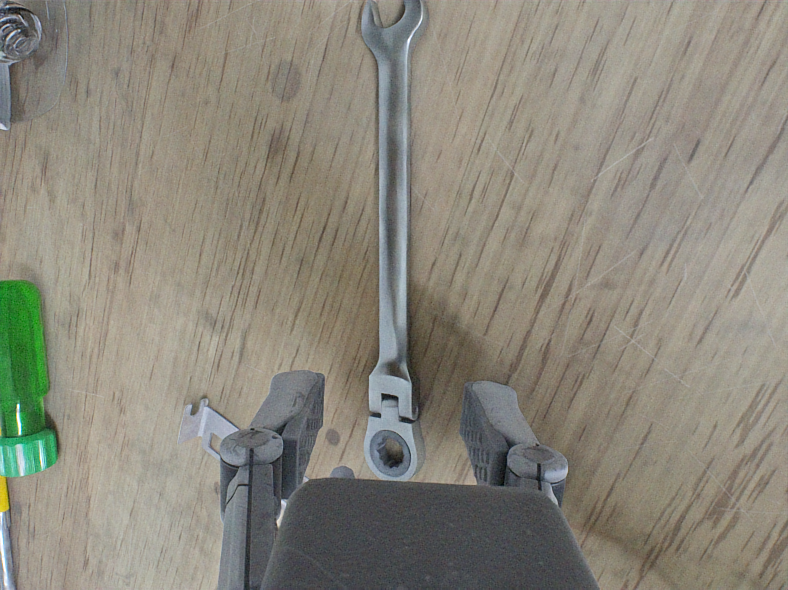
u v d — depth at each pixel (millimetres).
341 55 176
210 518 231
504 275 158
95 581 279
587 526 155
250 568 77
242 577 75
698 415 138
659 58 134
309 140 185
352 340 186
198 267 218
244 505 90
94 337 256
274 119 191
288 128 189
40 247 268
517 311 158
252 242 203
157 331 234
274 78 189
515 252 156
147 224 229
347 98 176
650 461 145
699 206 133
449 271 166
